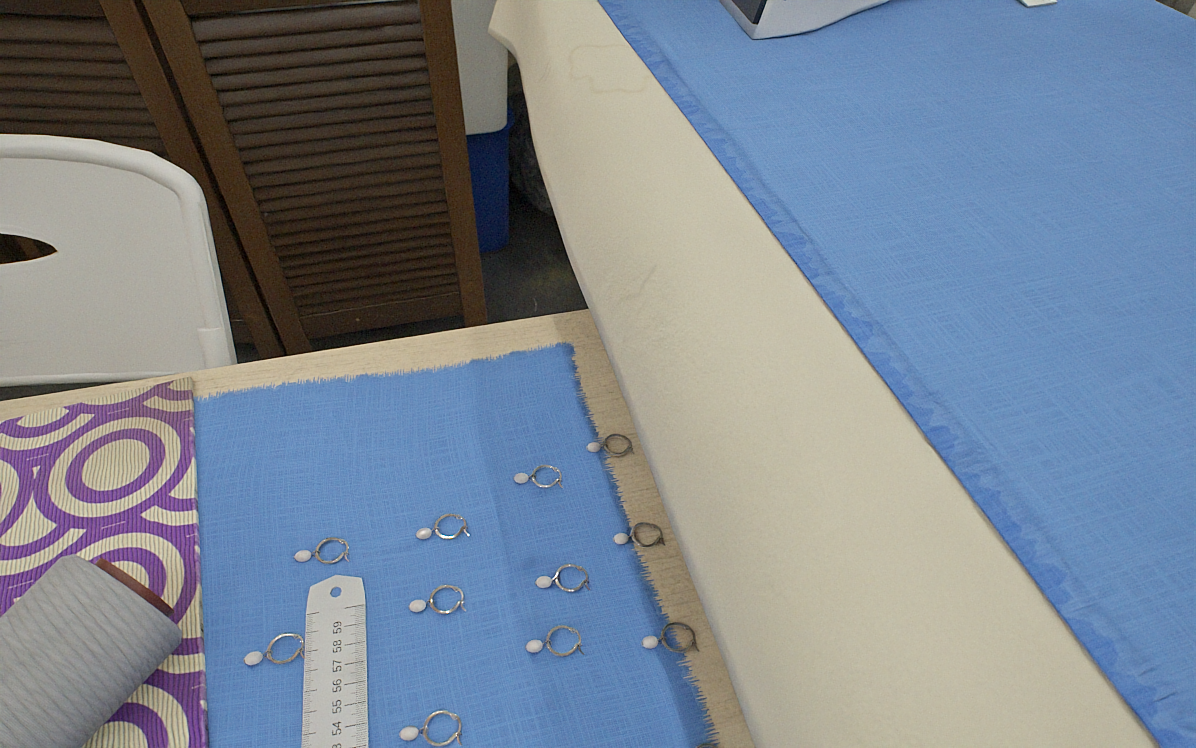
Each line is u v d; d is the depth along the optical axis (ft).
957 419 0.875
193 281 2.092
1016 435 0.860
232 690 1.148
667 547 1.339
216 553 1.305
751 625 0.800
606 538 1.346
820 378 0.909
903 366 0.927
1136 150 1.299
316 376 1.594
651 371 1.038
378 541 1.330
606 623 1.238
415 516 1.367
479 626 1.229
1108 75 1.493
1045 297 1.027
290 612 1.236
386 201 4.149
